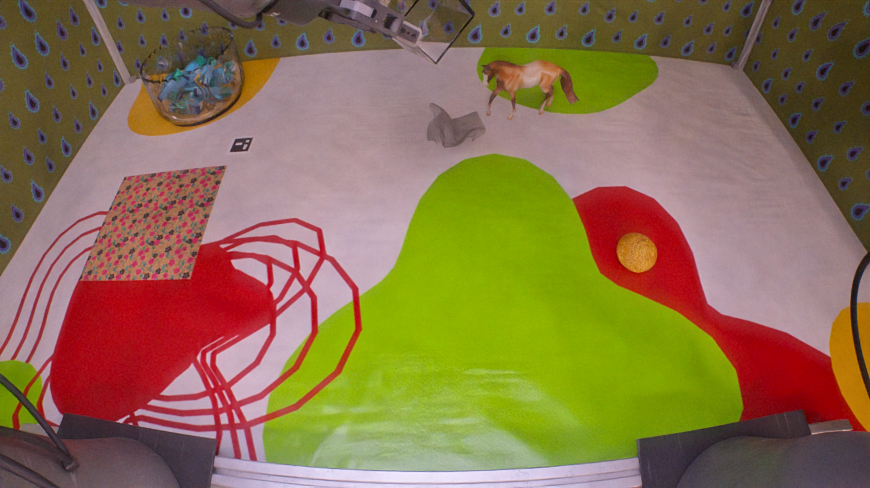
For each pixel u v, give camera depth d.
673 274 0.719
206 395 0.610
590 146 0.913
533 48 1.157
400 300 0.707
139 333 0.670
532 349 0.651
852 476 0.284
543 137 0.931
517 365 0.636
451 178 0.863
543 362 0.637
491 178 0.861
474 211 0.812
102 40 1.031
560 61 1.117
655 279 0.714
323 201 0.836
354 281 0.729
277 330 0.677
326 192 0.850
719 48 1.104
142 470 0.445
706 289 0.698
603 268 0.732
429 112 0.988
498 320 0.681
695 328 0.656
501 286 0.717
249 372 0.634
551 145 0.915
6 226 0.759
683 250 0.748
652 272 0.723
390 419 0.593
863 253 0.725
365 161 0.898
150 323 0.682
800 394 0.568
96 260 0.761
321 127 0.969
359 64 1.123
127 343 0.658
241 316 0.692
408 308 0.698
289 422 0.589
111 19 1.006
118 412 0.583
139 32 1.053
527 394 0.609
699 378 0.605
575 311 0.686
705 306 0.678
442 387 0.620
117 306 0.701
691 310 0.676
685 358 0.626
